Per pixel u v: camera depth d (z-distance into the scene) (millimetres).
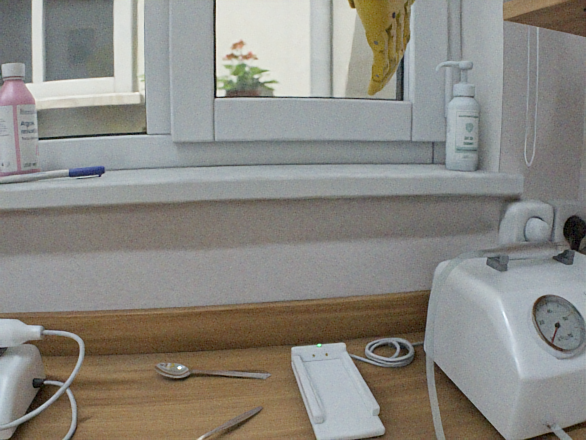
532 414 359
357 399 447
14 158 509
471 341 434
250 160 660
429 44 640
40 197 484
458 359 460
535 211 591
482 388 411
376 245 600
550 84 589
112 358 546
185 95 601
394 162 698
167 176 534
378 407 416
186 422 426
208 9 578
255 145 656
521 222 591
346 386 472
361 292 613
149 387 485
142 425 417
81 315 535
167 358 552
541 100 592
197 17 578
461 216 612
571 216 611
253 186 524
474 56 639
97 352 549
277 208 565
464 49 664
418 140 675
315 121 640
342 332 600
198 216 551
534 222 585
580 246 621
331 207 577
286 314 580
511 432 364
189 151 642
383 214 591
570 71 590
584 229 589
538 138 606
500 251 470
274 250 577
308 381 463
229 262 571
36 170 536
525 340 372
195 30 582
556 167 623
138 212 537
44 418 414
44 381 436
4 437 362
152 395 470
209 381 502
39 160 545
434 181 561
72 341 540
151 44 596
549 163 619
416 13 625
